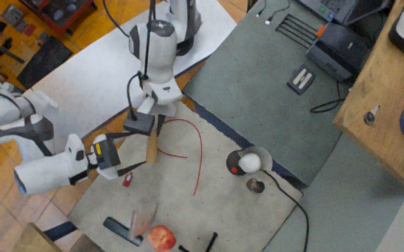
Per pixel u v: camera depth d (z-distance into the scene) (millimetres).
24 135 528
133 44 581
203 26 1132
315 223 647
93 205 824
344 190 626
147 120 574
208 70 904
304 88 882
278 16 944
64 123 1055
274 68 908
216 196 835
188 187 839
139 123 568
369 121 368
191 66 1114
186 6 601
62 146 1039
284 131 872
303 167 853
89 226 812
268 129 873
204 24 1134
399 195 419
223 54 914
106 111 1065
